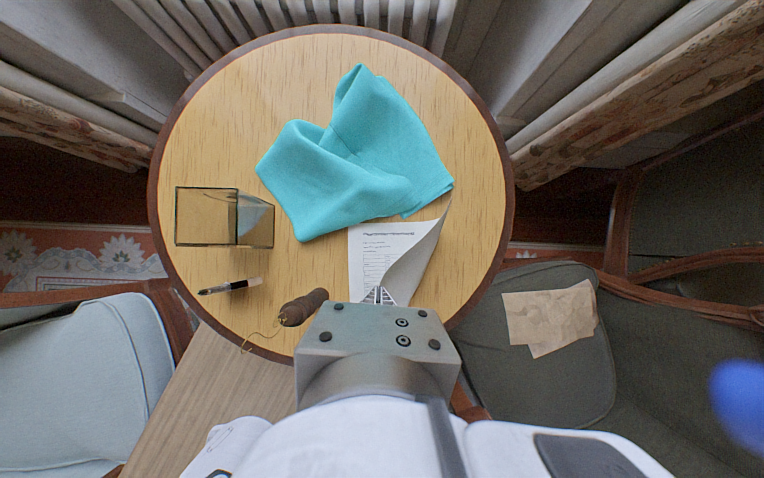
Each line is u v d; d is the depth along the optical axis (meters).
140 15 0.444
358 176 0.245
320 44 0.295
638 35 0.367
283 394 0.392
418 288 0.297
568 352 0.466
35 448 0.442
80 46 0.502
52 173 0.857
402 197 0.271
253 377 0.390
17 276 0.849
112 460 0.468
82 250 0.855
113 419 0.452
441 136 0.299
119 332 0.466
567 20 0.376
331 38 0.295
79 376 0.441
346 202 0.255
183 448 0.388
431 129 0.299
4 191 0.849
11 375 0.435
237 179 0.290
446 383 0.082
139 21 0.449
